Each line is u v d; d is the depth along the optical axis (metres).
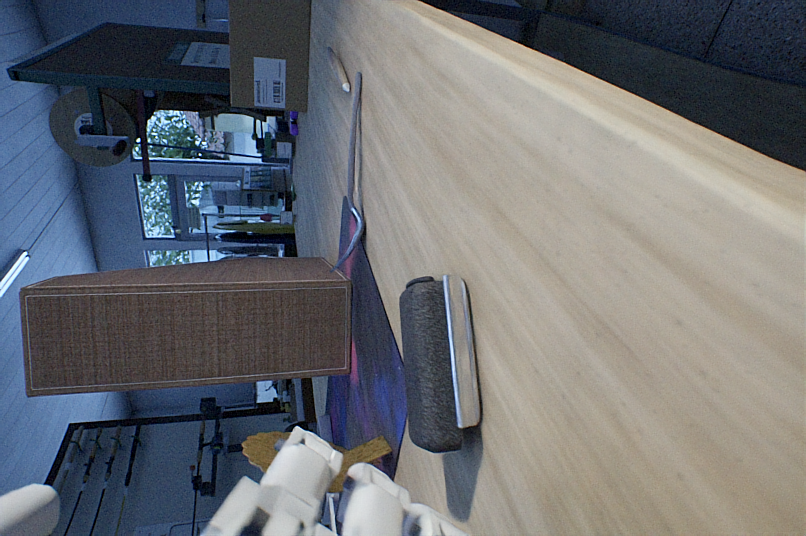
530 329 0.171
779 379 0.087
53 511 0.090
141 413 8.920
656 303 0.116
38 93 5.286
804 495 0.085
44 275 5.380
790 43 0.888
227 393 9.272
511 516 0.185
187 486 2.420
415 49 0.294
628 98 0.156
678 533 0.109
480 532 0.213
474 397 0.208
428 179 0.274
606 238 0.132
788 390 0.086
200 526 2.248
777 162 0.116
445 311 0.220
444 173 0.249
